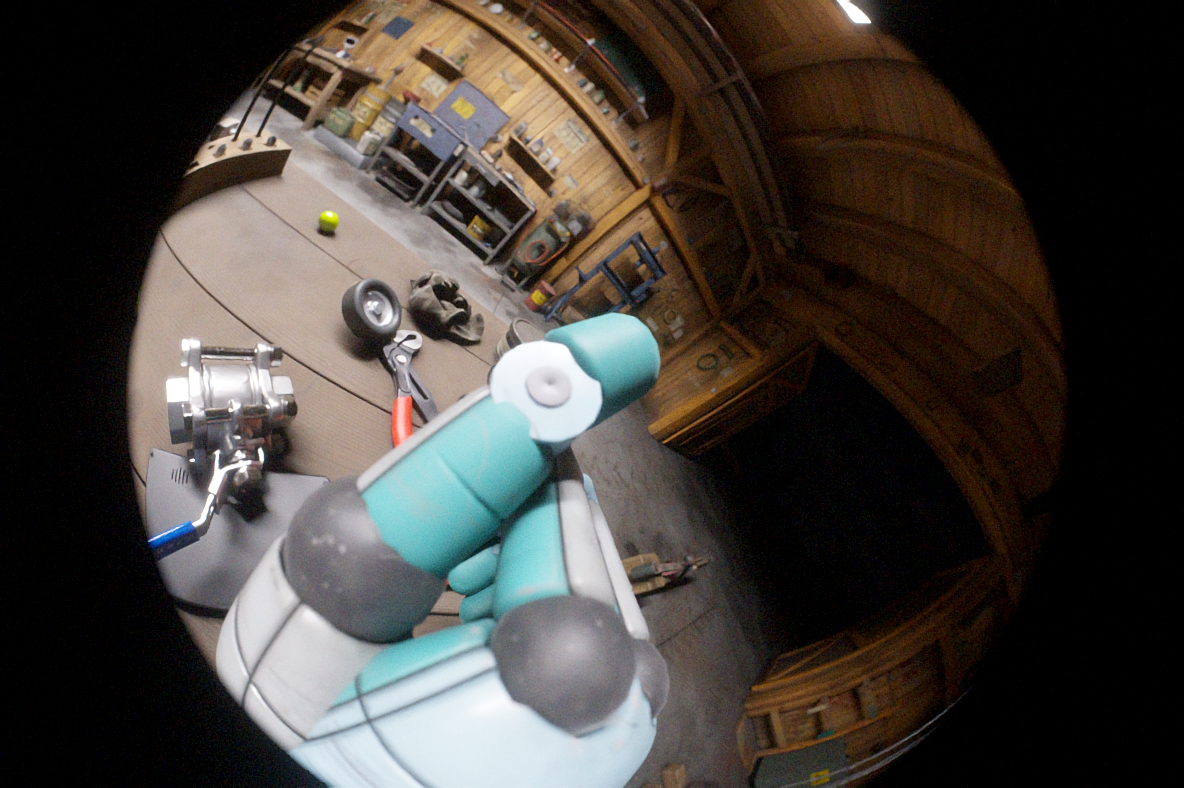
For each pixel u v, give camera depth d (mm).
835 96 611
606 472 2020
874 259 1568
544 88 1506
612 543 63
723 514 5156
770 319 3463
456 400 244
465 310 304
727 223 2920
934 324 1150
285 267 117
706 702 1014
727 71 912
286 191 115
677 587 1767
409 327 236
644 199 2516
